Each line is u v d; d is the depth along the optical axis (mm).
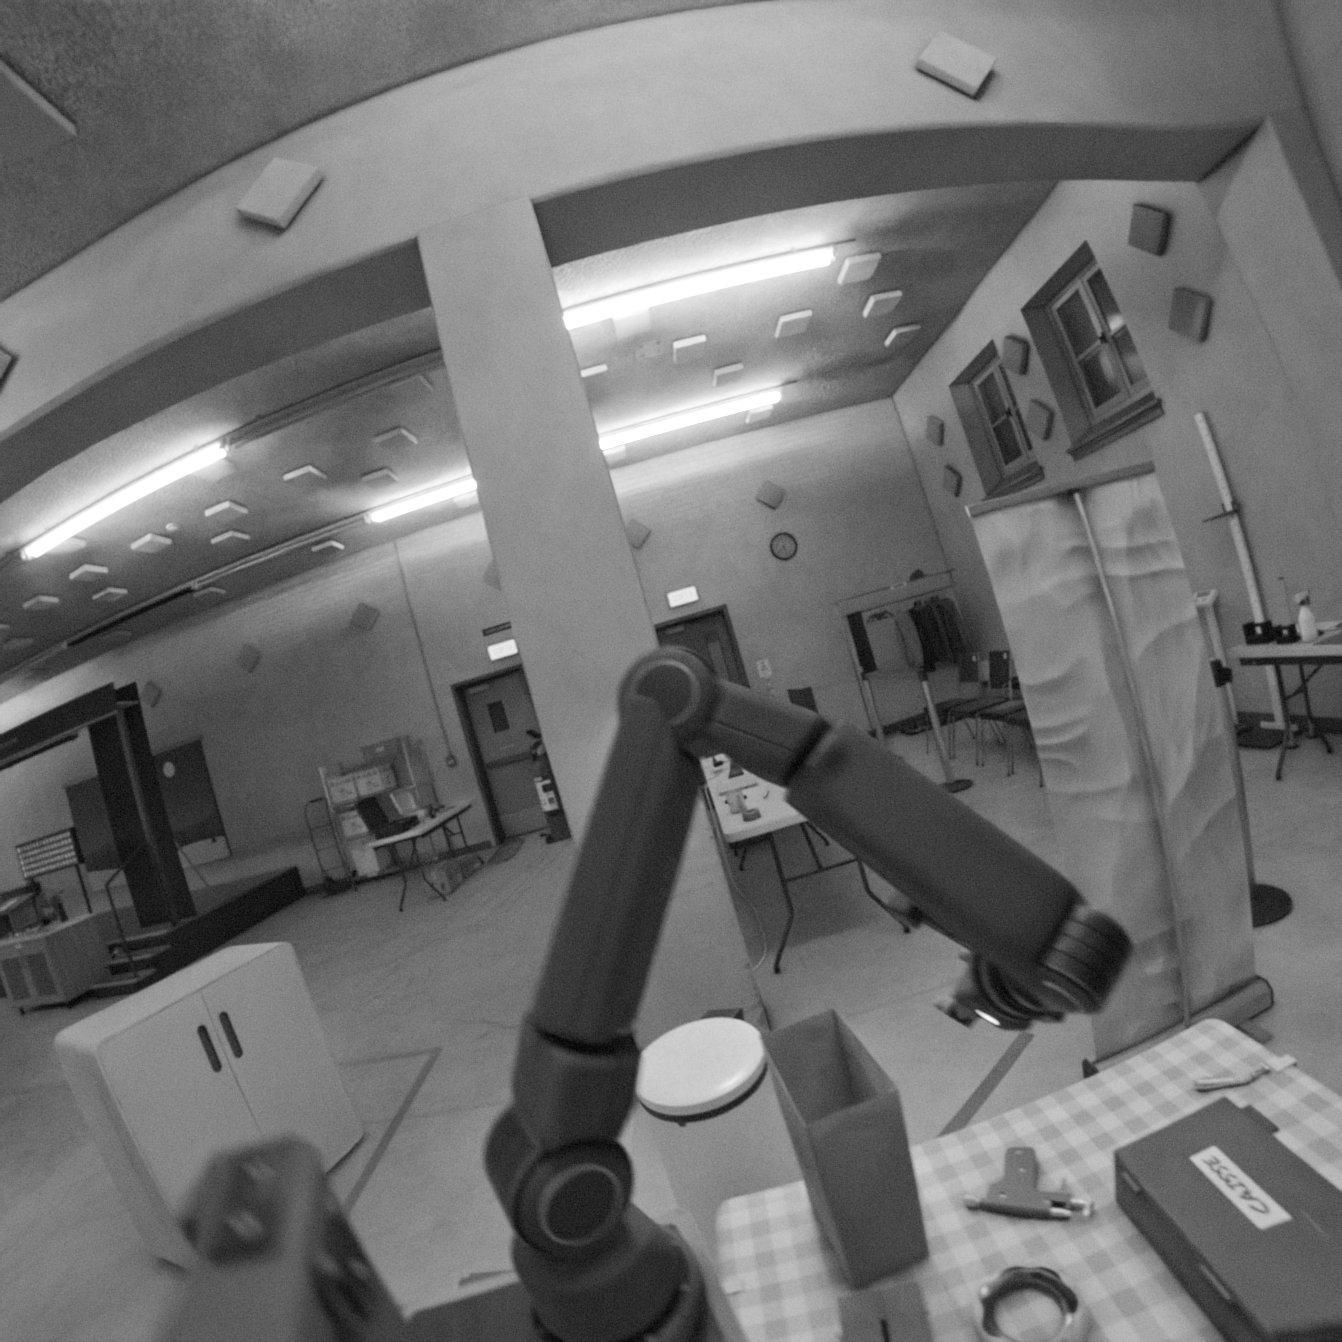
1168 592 1419
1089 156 2148
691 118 1939
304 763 7494
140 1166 1316
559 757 1940
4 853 7572
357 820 7000
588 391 5295
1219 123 1917
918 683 7396
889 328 5508
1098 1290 412
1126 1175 470
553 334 1943
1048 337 4550
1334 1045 1114
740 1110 1126
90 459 3512
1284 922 1644
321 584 7496
